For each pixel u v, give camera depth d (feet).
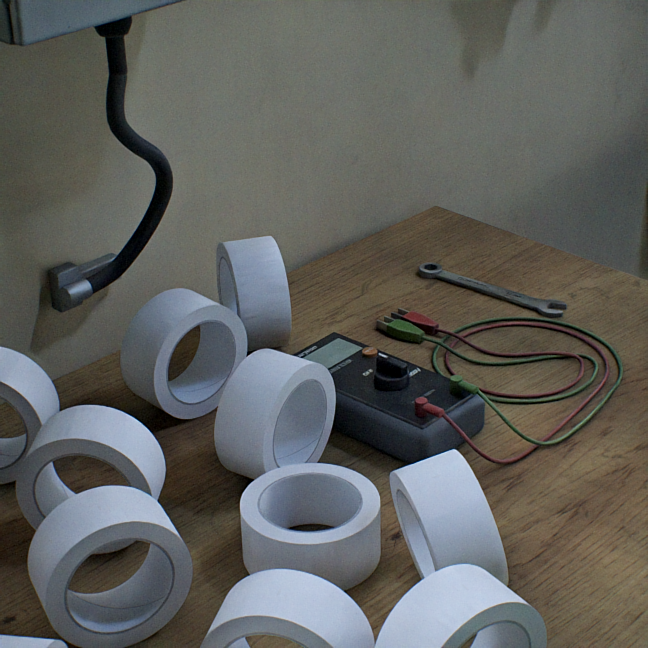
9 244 4.452
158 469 3.826
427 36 5.509
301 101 5.145
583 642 3.513
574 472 4.134
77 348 4.775
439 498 3.453
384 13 5.303
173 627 3.596
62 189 4.528
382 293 5.112
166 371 4.278
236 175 5.035
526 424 4.357
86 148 4.543
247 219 5.141
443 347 4.729
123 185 4.695
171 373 4.667
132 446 3.749
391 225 5.713
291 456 4.143
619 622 3.573
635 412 4.400
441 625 3.075
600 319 4.910
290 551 3.630
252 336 4.618
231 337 4.426
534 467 4.160
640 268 7.174
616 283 5.136
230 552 3.851
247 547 3.736
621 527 3.906
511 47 5.893
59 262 4.610
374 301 5.061
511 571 3.755
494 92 5.908
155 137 4.726
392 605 3.649
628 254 7.051
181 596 3.539
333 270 5.277
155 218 4.563
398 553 3.831
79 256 4.659
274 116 5.075
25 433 4.379
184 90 4.749
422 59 5.531
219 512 4.008
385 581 3.731
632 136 6.742
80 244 4.647
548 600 3.651
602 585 3.697
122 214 4.730
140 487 3.743
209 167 4.934
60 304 4.601
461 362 4.684
